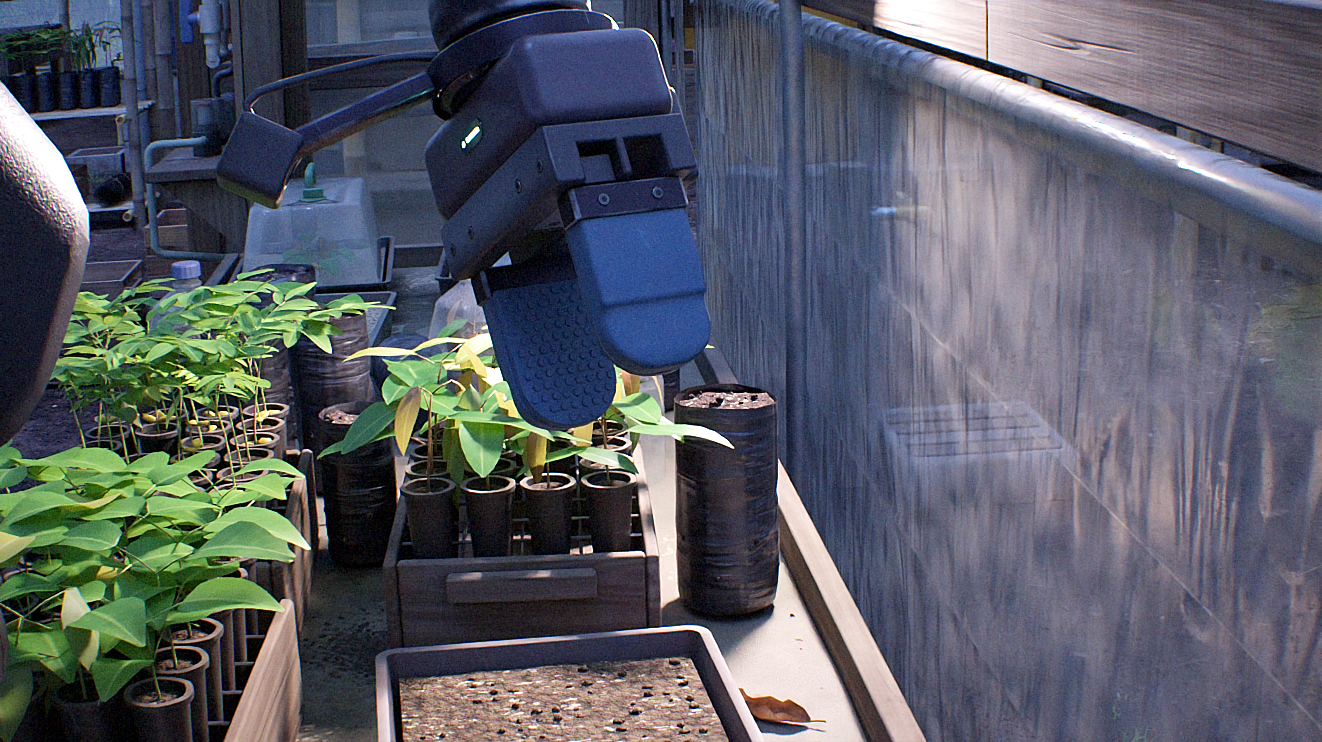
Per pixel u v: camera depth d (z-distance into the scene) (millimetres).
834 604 1397
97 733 988
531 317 617
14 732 948
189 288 5268
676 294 561
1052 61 1153
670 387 2057
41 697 991
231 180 561
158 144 3053
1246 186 957
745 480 1431
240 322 1403
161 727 986
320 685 1352
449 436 1434
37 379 180
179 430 1347
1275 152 810
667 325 558
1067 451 4077
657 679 1243
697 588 1463
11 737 949
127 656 985
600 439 1478
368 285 2517
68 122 13017
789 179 2126
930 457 4063
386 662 1242
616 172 563
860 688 1269
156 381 1365
